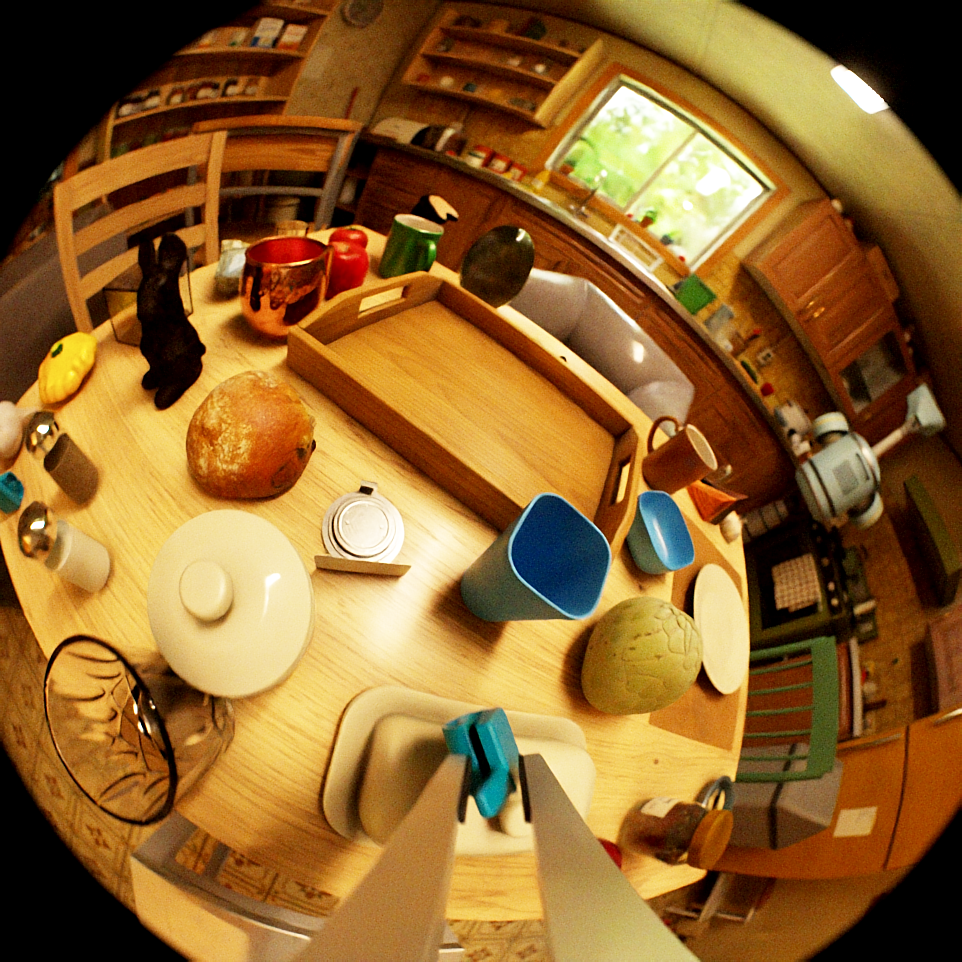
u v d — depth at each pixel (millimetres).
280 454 170
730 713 312
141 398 146
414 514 243
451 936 94
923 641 497
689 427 402
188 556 92
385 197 1180
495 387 352
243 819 78
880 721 531
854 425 1156
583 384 398
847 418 1195
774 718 1002
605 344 1090
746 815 502
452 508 262
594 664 213
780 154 470
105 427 117
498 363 379
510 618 192
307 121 286
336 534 195
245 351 222
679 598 357
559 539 205
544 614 160
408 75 607
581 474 353
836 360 1010
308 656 160
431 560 233
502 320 379
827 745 289
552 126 945
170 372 146
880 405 942
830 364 1052
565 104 789
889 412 915
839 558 1297
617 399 525
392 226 314
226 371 205
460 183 1056
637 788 207
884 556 1057
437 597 222
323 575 188
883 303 570
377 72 571
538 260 1291
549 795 65
